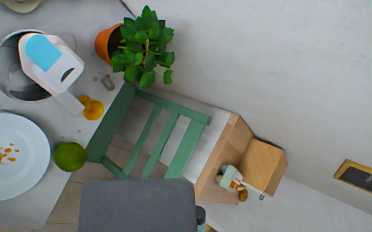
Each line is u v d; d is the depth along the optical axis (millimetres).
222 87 693
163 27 409
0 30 321
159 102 844
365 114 399
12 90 329
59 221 1332
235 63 501
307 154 917
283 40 342
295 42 331
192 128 735
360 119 427
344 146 610
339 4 225
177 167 718
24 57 279
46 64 280
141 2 451
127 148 1606
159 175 2018
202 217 151
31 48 255
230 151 917
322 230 1749
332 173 995
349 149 610
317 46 311
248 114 822
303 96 477
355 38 255
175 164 726
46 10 370
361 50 267
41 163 439
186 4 384
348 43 270
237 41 414
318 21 267
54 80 298
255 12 316
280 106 598
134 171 1742
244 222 2124
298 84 442
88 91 492
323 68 350
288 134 797
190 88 892
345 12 230
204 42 483
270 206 2063
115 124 921
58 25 396
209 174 834
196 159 890
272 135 928
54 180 491
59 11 388
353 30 246
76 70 320
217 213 2301
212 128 911
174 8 414
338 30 261
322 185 1475
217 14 368
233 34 399
